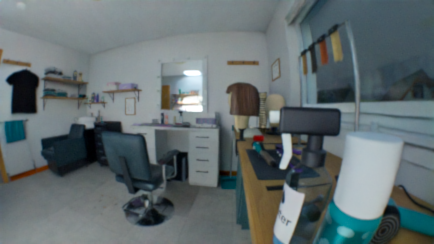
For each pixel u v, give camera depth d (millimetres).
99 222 1005
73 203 1147
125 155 1017
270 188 338
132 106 2518
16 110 1135
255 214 247
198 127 1917
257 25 1893
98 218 1054
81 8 1149
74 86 2391
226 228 1132
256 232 198
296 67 1261
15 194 771
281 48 1452
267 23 1799
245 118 888
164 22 1861
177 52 2322
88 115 2763
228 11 1611
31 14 789
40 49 1458
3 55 787
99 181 1783
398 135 219
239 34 2133
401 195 135
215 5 1497
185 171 2073
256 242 176
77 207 1107
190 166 1942
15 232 381
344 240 53
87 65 2671
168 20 1816
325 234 70
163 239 970
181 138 2399
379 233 74
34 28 1061
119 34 2039
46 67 1669
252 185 367
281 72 1525
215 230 1111
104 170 2177
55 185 1350
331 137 662
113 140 993
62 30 1440
